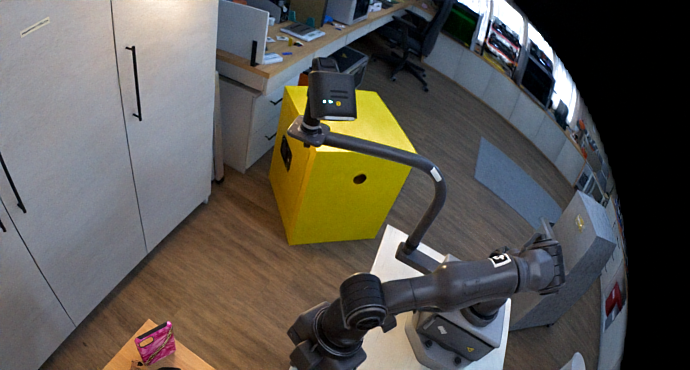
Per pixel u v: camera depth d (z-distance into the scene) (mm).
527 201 2538
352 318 414
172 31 1131
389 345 916
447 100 3139
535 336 1927
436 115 2946
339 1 1965
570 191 2818
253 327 1909
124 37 989
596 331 1950
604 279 2063
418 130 2778
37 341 1553
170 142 1568
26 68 786
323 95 478
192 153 1765
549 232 1410
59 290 1508
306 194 1790
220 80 1912
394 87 3093
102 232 1547
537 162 2912
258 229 2183
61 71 894
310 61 1940
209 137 1800
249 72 1724
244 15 1467
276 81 1778
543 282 362
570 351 1868
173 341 854
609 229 1039
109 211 1506
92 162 1255
